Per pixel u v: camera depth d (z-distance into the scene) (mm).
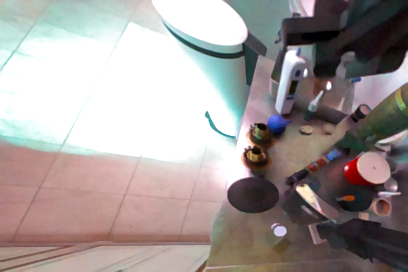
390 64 130
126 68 925
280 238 291
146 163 892
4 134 704
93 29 891
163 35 1034
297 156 334
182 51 517
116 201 817
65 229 732
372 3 77
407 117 233
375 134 292
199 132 1029
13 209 682
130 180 853
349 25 97
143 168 883
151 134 923
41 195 719
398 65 131
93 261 534
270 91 313
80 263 511
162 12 426
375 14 78
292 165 326
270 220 289
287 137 331
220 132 1070
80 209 761
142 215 850
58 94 793
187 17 443
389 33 89
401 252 124
